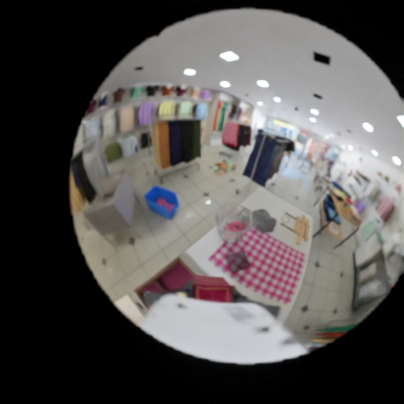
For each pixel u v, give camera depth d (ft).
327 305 1.368
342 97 2.380
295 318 1.268
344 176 13.900
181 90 5.998
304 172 15.238
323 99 3.980
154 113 5.733
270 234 1.867
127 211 1.965
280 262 1.398
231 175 8.672
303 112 9.438
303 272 1.240
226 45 1.287
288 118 18.239
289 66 2.275
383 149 2.549
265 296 0.877
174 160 5.668
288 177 11.654
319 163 15.743
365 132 3.488
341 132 7.928
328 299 1.672
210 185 6.910
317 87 3.031
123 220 1.600
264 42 0.997
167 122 4.201
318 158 17.720
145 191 4.504
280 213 2.425
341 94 2.210
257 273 1.192
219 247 1.421
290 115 14.483
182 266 0.959
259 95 8.983
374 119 1.524
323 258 3.932
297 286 1.012
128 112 2.770
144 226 3.001
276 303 0.772
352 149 10.930
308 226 2.191
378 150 3.458
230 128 9.645
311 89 3.608
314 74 2.046
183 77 4.261
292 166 16.063
